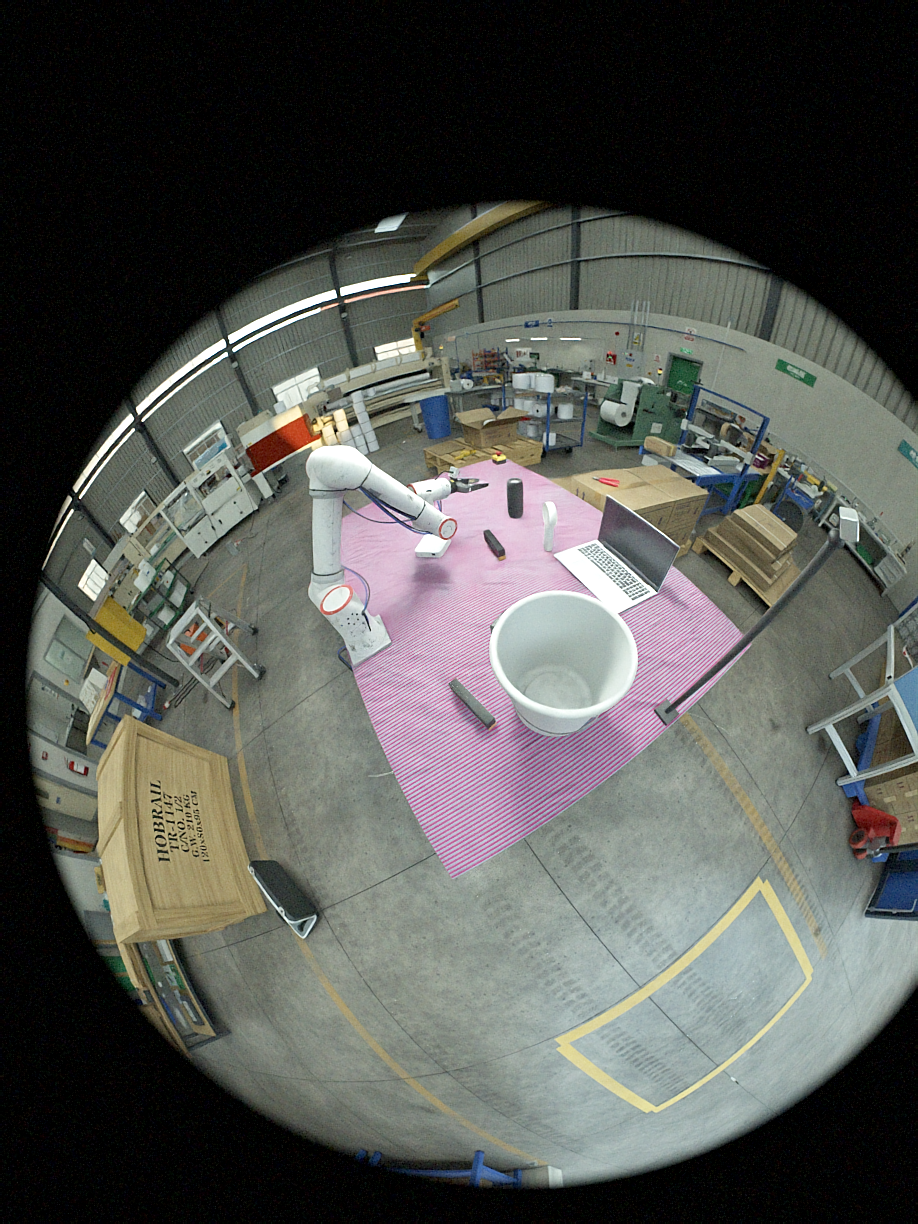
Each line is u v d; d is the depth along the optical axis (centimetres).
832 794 121.6
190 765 103.7
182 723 154.9
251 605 208.2
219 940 81.5
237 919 82.1
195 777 104.4
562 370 528.2
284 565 229.5
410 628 91.9
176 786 84.7
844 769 127.4
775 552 153.2
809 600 198.9
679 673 83.0
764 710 151.5
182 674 177.9
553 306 337.8
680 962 94.2
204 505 223.3
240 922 93.5
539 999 91.5
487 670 84.5
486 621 92.0
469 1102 49.6
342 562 110.7
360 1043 67.8
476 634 89.9
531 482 133.6
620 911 111.4
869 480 152.4
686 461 172.3
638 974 94.4
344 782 140.3
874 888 77.2
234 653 142.9
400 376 384.9
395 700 81.2
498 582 99.2
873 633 186.8
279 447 262.1
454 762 73.7
